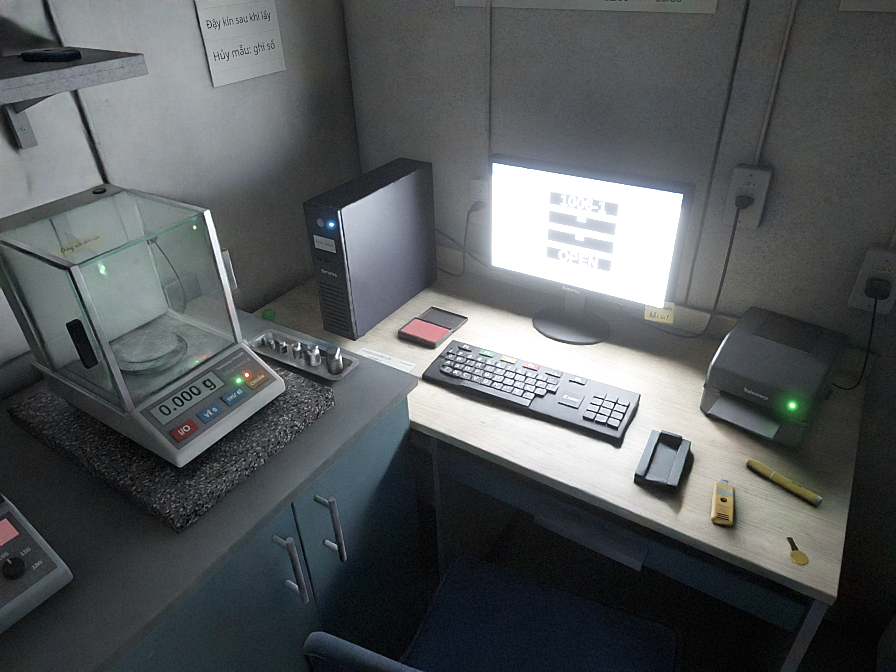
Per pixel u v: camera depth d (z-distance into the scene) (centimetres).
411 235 151.7
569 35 128.9
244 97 139.0
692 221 133.4
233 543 83.6
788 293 129.6
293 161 156.6
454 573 126.7
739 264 132.3
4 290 91.9
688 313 142.2
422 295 162.8
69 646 72.0
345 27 158.5
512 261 145.9
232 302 98.3
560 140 141.0
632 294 132.7
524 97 140.8
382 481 118.3
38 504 90.5
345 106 166.8
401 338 145.9
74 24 106.1
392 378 113.2
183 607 82.4
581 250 134.4
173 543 83.8
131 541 84.3
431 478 147.4
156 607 75.9
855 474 140.6
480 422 120.2
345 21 157.3
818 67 108.5
